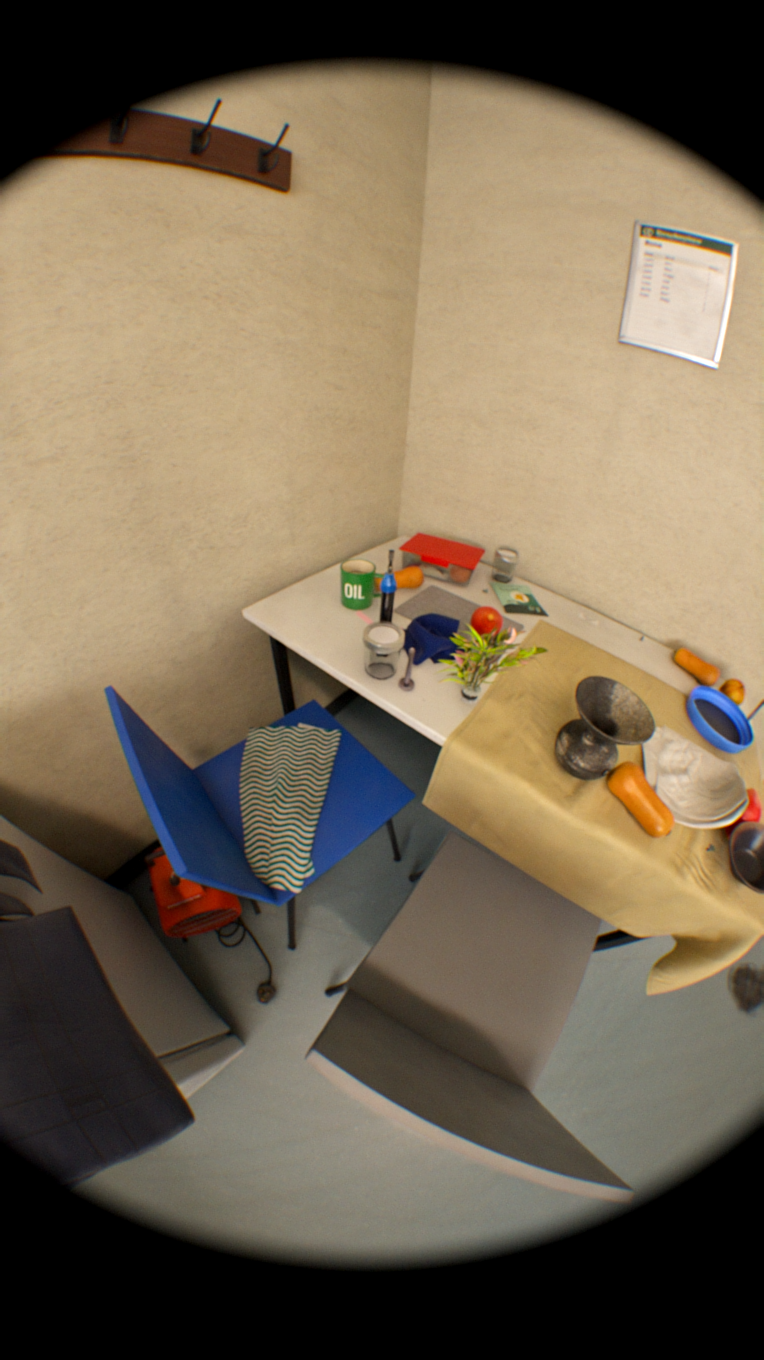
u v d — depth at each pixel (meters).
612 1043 0.558
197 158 0.189
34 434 0.333
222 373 0.512
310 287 0.511
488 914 0.568
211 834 0.523
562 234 0.408
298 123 0.209
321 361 0.648
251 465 0.675
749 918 0.275
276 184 0.296
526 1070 0.340
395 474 1.069
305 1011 0.693
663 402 0.525
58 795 0.614
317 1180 0.323
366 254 0.531
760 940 0.652
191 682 0.827
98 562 0.520
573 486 0.781
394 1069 0.237
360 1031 0.302
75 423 0.374
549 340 0.604
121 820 0.801
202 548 0.686
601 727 0.462
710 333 0.362
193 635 0.772
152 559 0.606
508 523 0.961
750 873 0.313
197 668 0.824
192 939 0.806
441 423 0.917
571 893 0.510
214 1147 0.359
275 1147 0.388
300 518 0.863
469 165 0.369
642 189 0.224
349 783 0.788
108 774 0.718
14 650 0.447
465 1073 0.304
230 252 0.364
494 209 0.439
